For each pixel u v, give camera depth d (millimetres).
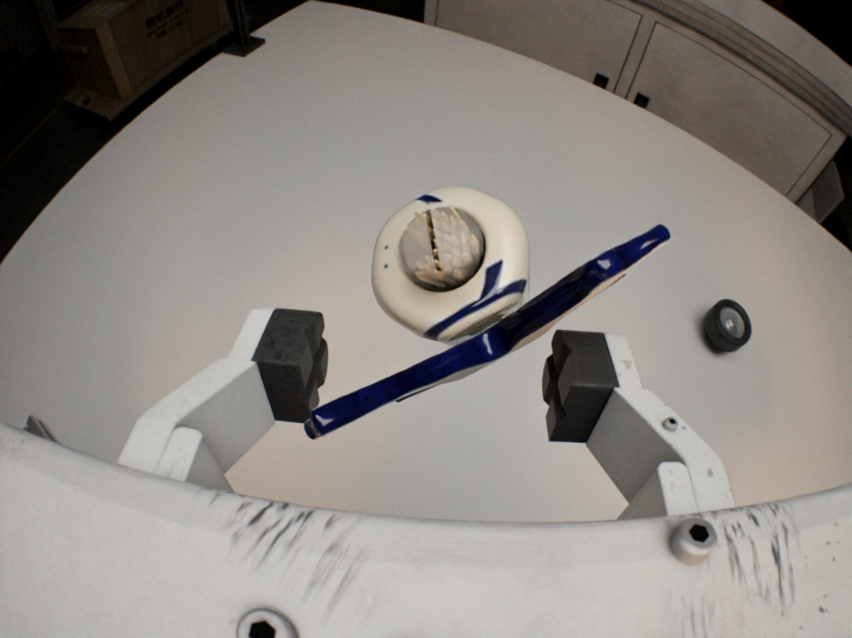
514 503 392
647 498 65
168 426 64
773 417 441
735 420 438
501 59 715
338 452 404
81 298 454
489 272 84
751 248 561
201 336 445
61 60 2051
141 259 484
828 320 516
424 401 432
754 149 857
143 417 65
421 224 83
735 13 616
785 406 448
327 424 68
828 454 418
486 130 614
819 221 738
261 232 510
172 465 59
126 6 1185
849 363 484
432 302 86
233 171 554
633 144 634
